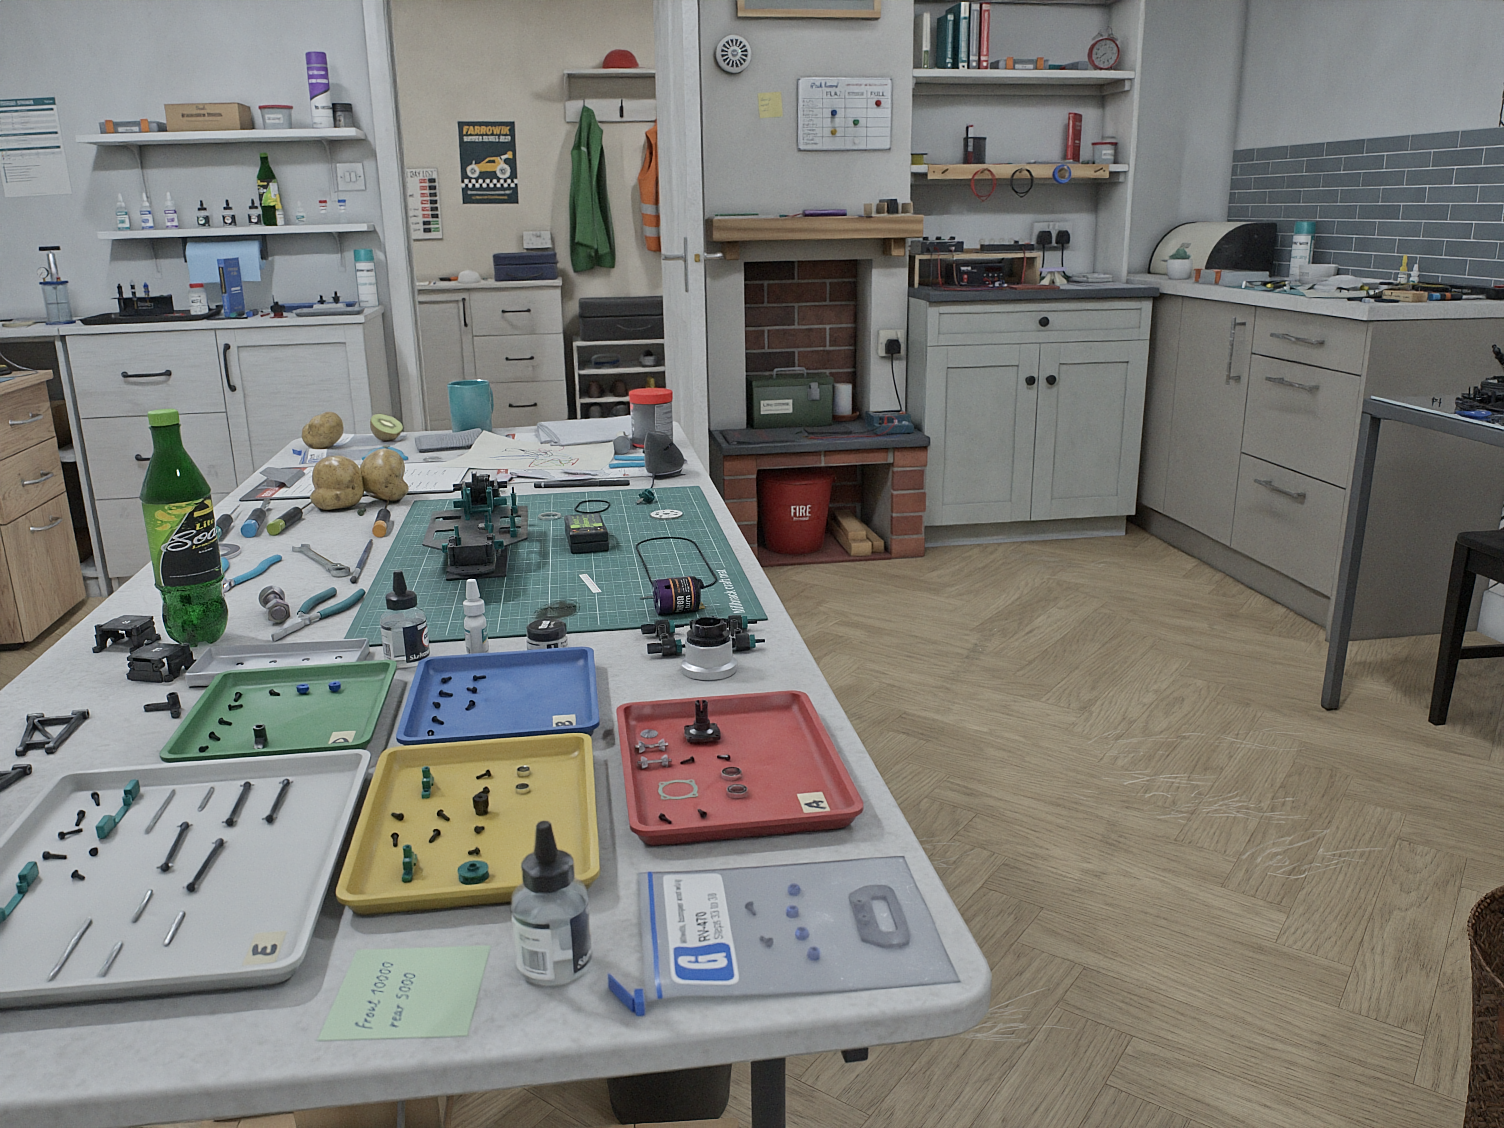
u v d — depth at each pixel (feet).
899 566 12.527
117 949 2.092
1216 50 13.314
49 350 12.305
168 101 11.874
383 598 4.068
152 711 3.177
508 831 2.502
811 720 2.941
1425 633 10.230
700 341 10.468
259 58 11.886
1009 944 6.049
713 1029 1.900
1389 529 9.859
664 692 3.251
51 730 3.064
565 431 6.910
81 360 11.204
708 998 1.975
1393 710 8.725
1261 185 13.186
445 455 6.553
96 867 2.376
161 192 12.119
